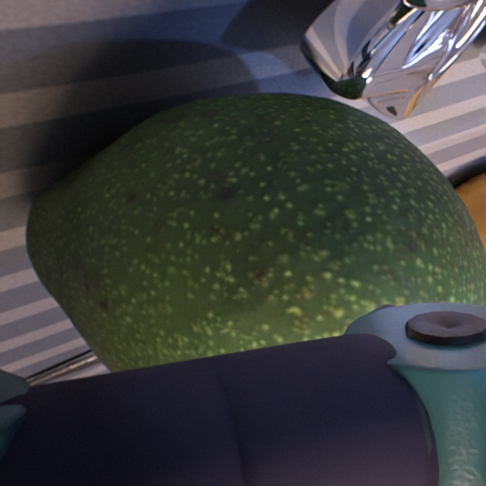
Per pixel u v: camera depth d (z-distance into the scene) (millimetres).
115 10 106
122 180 101
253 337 91
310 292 90
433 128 217
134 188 99
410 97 131
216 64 129
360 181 96
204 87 134
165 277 93
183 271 92
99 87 120
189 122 103
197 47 122
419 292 95
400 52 115
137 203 97
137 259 95
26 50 106
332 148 99
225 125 100
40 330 209
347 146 100
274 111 103
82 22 105
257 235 91
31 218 126
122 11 107
